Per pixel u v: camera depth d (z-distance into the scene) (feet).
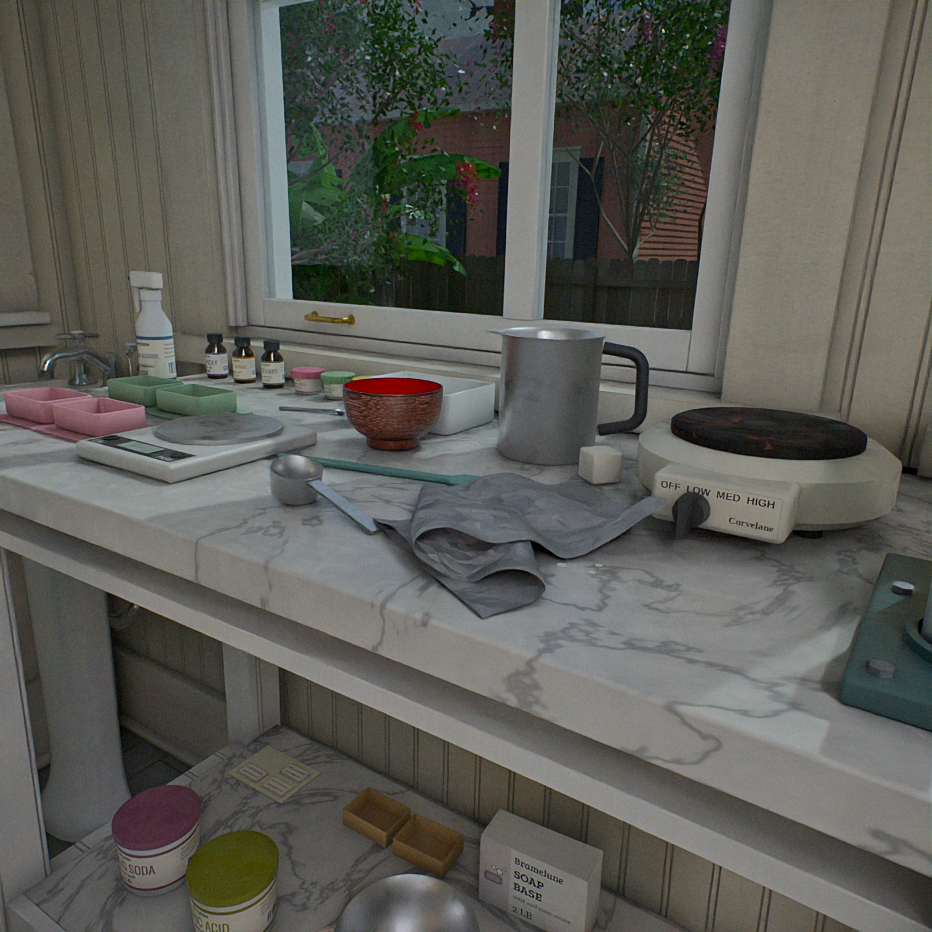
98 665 4.661
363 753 4.598
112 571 2.428
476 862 3.697
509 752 1.634
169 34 4.050
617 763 1.576
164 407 3.160
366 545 1.836
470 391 2.994
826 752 1.120
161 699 5.639
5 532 2.730
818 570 1.761
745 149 2.735
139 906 3.433
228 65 4.063
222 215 4.241
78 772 4.817
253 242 4.292
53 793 4.904
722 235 2.895
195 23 3.941
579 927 3.249
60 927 3.333
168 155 4.267
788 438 1.987
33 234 4.907
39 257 4.959
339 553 1.785
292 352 3.970
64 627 4.545
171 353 3.633
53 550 2.581
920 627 1.393
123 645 5.903
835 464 1.887
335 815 3.974
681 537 1.941
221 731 5.289
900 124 2.443
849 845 1.385
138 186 4.582
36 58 4.761
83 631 4.558
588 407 2.550
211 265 4.277
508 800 4.021
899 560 1.696
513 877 3.364
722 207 2.874
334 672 1.900
